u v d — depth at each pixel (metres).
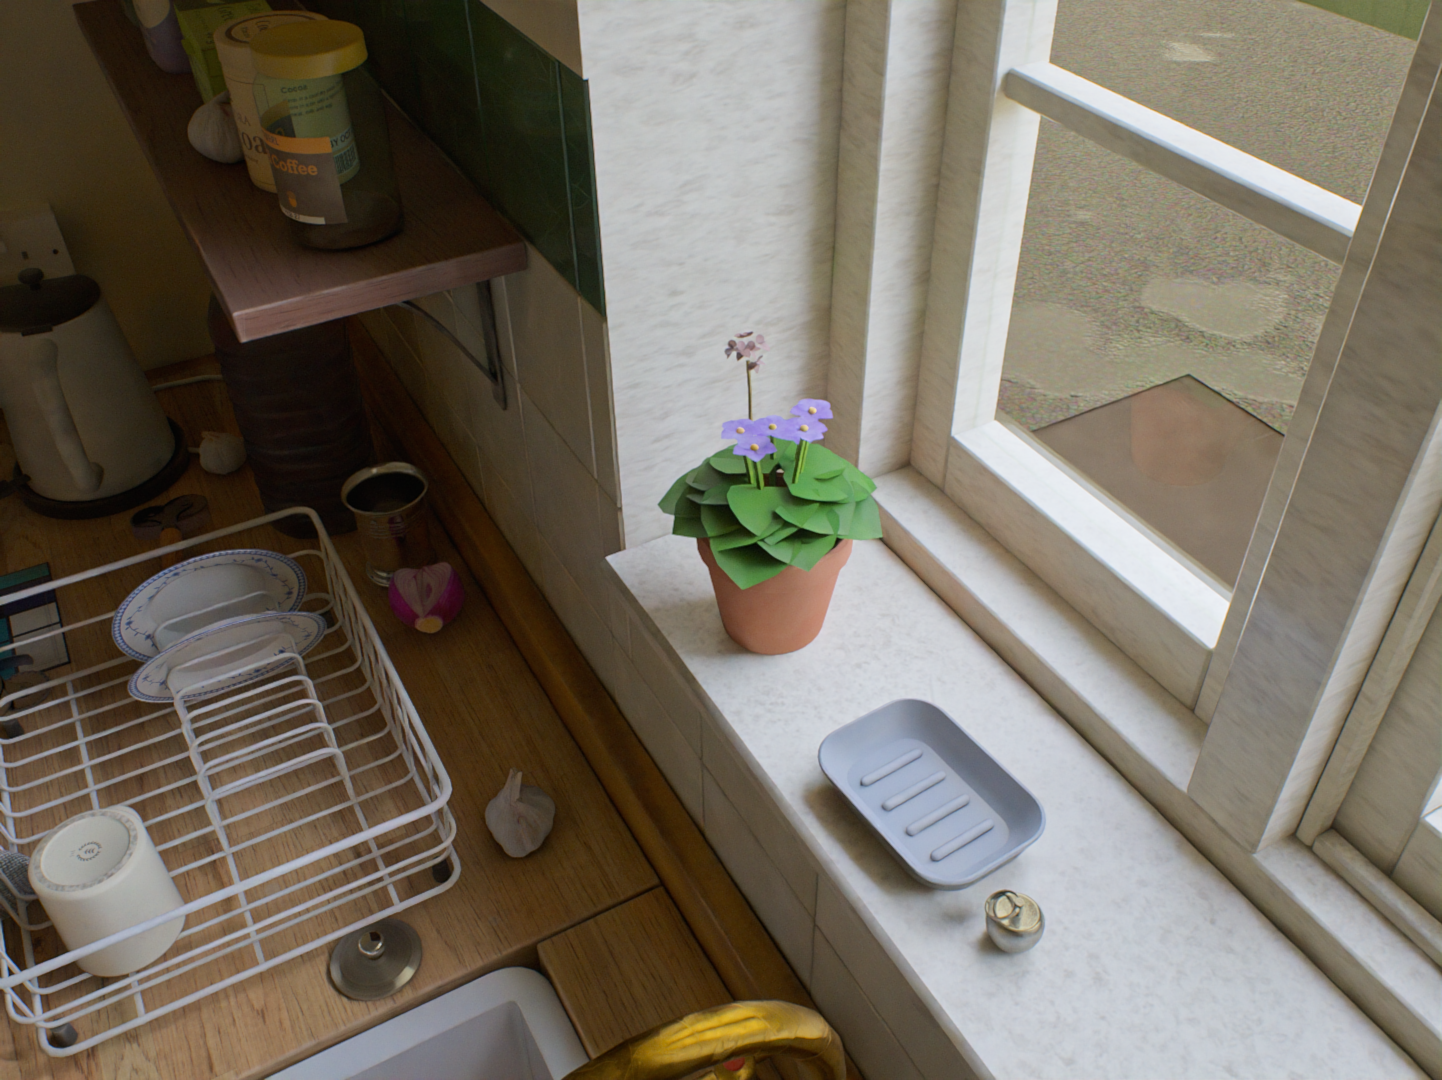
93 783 1.062
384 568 1.263
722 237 0.803
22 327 1.247
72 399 1.296
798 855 0.797
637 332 0.812
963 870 0.691
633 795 1.000
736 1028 0.536
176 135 1.019
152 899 0.906
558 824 1.048
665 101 0.729
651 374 0.837
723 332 0.847
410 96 1.025
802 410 0.749
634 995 0.929
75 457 1.262
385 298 0.844
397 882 1.006
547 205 0.817
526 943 0.964
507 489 1.169
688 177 0.766
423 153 0.987
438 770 0.933
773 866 0.847
